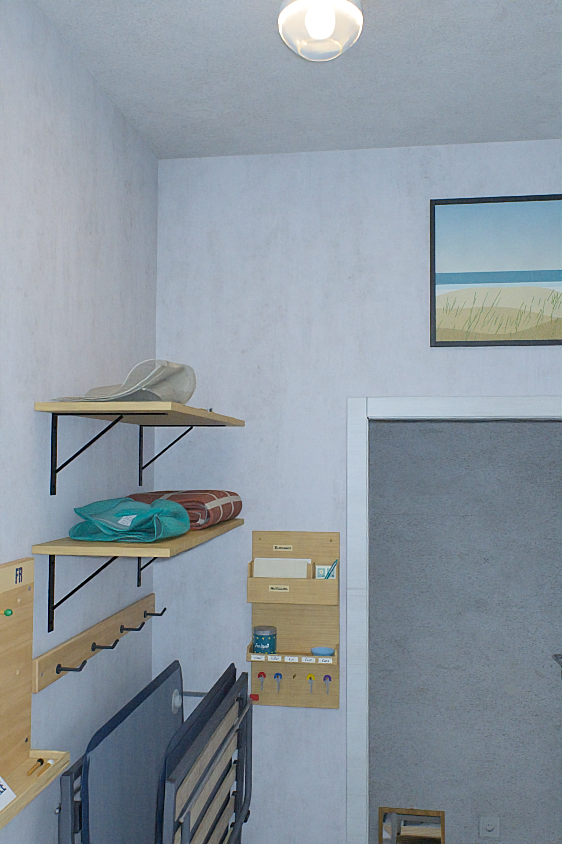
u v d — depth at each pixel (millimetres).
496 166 2331
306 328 2390
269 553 2360
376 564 3362
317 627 2329
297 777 2331
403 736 3312
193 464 2421
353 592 2317
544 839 3212
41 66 1655
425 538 3337
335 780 2314
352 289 2376
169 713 2172
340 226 2390
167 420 2006
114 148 2091
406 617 3333
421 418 2334
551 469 3276
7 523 1505
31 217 1608
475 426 3329
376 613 3352
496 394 2300
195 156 2457
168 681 2176
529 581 3268
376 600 3354
